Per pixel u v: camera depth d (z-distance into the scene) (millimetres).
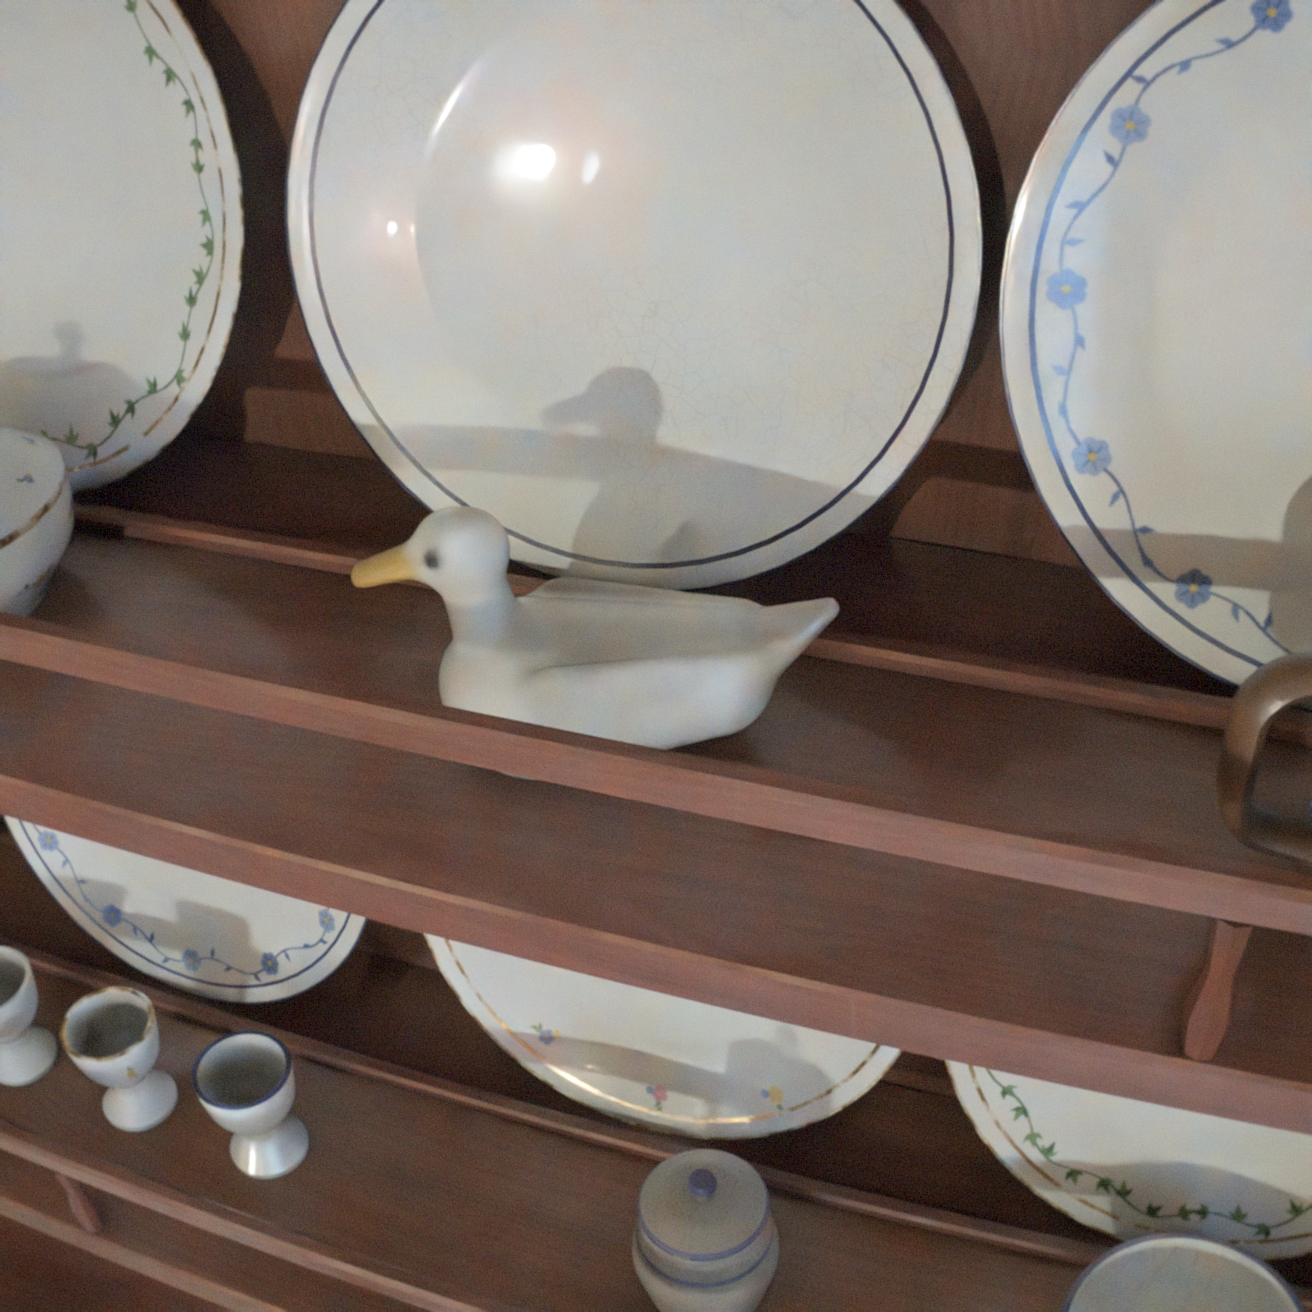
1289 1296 612
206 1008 826
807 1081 723
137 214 592
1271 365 471
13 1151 694
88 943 876
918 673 521
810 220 505
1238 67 435
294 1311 685
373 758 501
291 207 552
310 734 512
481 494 576
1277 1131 658
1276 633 495
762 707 482
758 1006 432
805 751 494
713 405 542
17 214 612
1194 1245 641
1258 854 447
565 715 463
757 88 494
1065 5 452
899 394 507
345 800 486
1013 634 537
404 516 617
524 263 546
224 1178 745
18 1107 781
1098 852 363
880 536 591
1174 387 485
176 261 591
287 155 580
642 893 449
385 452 579
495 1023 771
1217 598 498
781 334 524
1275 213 453
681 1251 632
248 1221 653
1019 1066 410
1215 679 512
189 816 483
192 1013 824
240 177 555
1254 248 460
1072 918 432
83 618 572
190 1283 705
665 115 508
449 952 763
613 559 566
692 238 521
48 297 623
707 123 504
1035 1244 689
